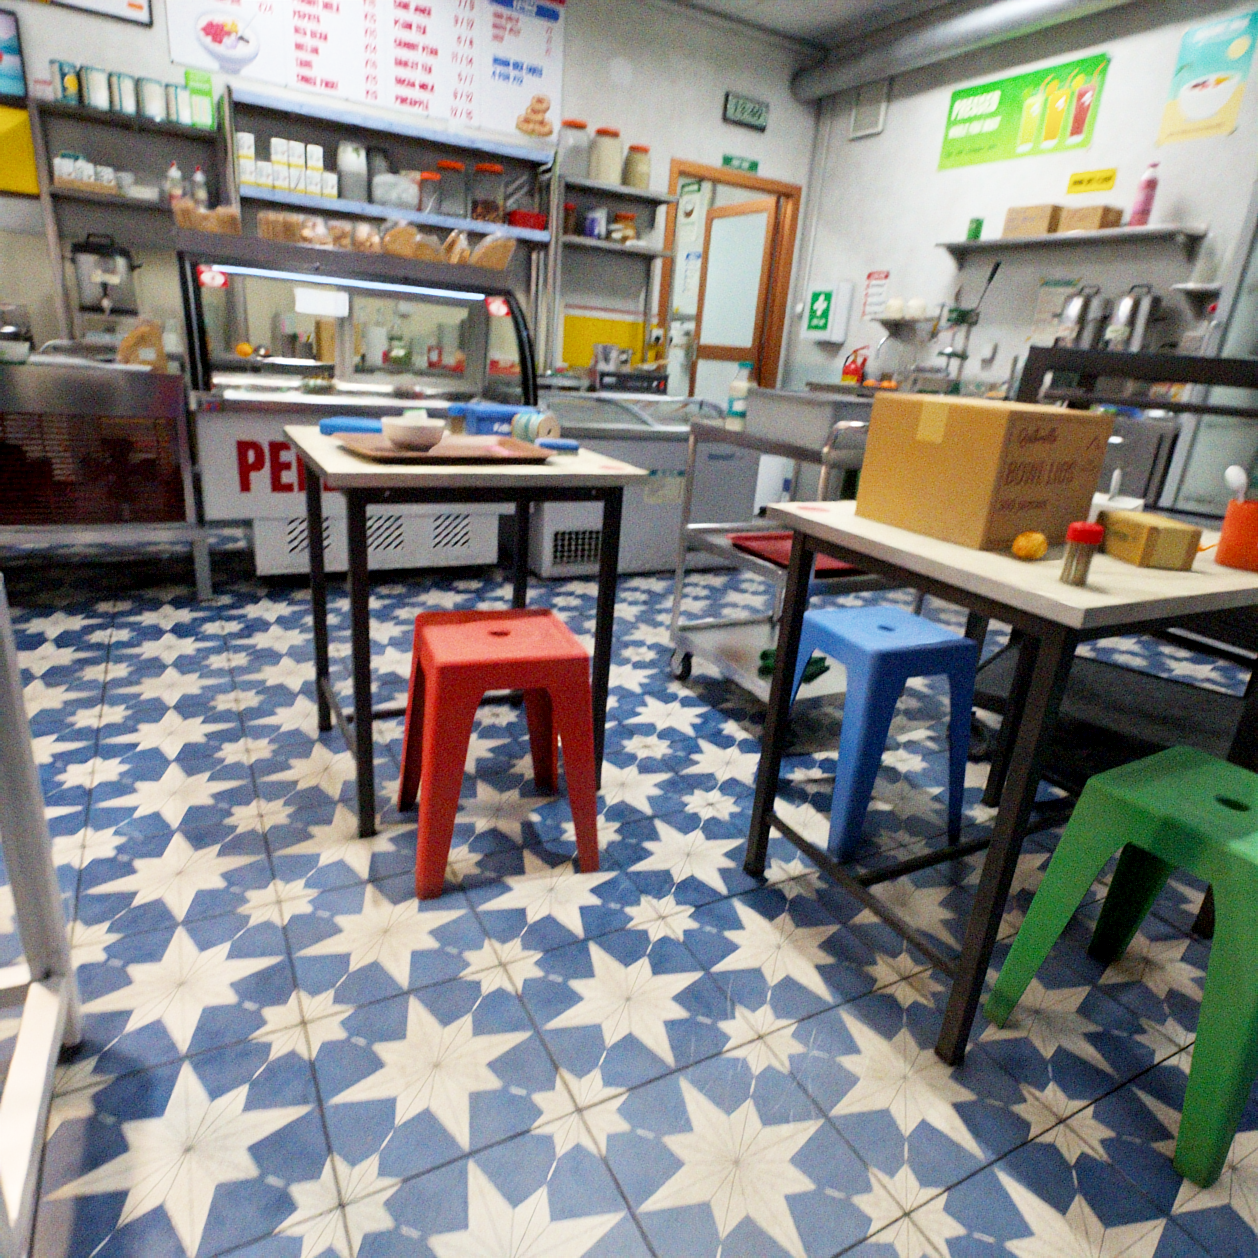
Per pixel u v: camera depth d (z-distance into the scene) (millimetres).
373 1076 1123
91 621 2606
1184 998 1405
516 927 1432
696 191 7092
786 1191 1019
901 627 1790
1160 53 3810
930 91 4925
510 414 1917
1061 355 1872
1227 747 1949
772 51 5438
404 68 4467
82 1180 957
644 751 2096
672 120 5268
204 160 4187
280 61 4198
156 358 2721
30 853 1001
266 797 1748
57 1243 891
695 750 2125
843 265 5669
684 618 3161
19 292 4003
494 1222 952
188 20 3976
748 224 6271
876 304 5439
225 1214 935
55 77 3629
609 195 5187
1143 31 3866
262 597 2968
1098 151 4096
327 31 4252
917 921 1542
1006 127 4515
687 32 5135
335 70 4322
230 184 4024
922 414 1244
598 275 5366
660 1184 1013
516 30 4667
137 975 1256
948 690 2680
